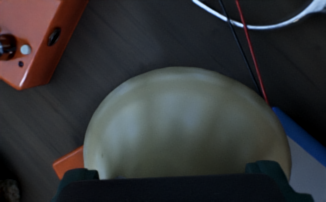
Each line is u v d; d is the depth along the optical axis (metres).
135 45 0.356
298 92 0.333
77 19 0.358
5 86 0.385
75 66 0.369
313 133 0.334
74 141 0.377
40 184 0.388
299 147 0.306
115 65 0.361
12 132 0.388
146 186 0.084
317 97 0.330
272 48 0.334
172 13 0.347
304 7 0.325
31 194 0.391
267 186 0.082
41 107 0.380
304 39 0.328
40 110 0.380
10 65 0.341
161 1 0.348
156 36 0.351
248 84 0.340
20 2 0.333
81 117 0.373
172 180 0.086
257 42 0.335
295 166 0.303
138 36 0.355
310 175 0.305
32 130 0.384
